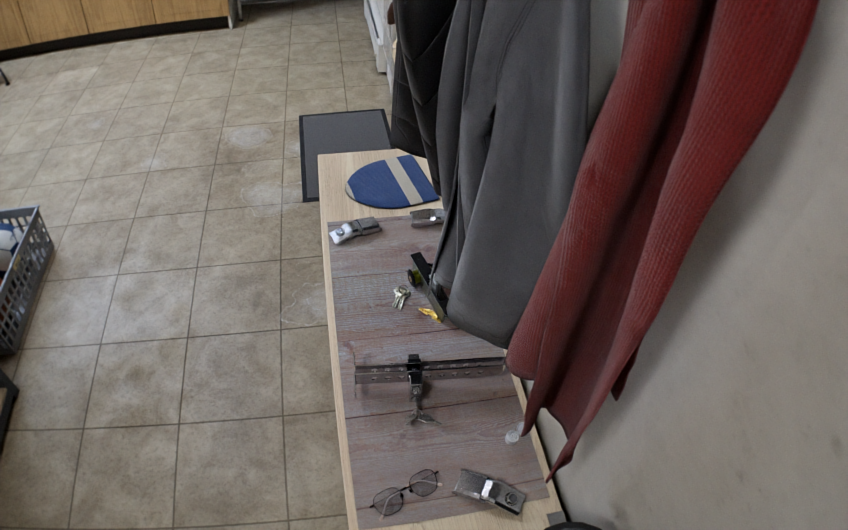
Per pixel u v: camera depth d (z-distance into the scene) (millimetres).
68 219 1939
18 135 2351
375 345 1096
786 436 396
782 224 396
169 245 1878
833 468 342
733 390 468
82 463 1269
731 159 293
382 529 833
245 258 1861
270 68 2880
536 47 575
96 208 1994
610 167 391
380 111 2590
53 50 3073
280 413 1455
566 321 525
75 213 1966
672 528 572
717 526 487
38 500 1170
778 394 408
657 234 366
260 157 2283
